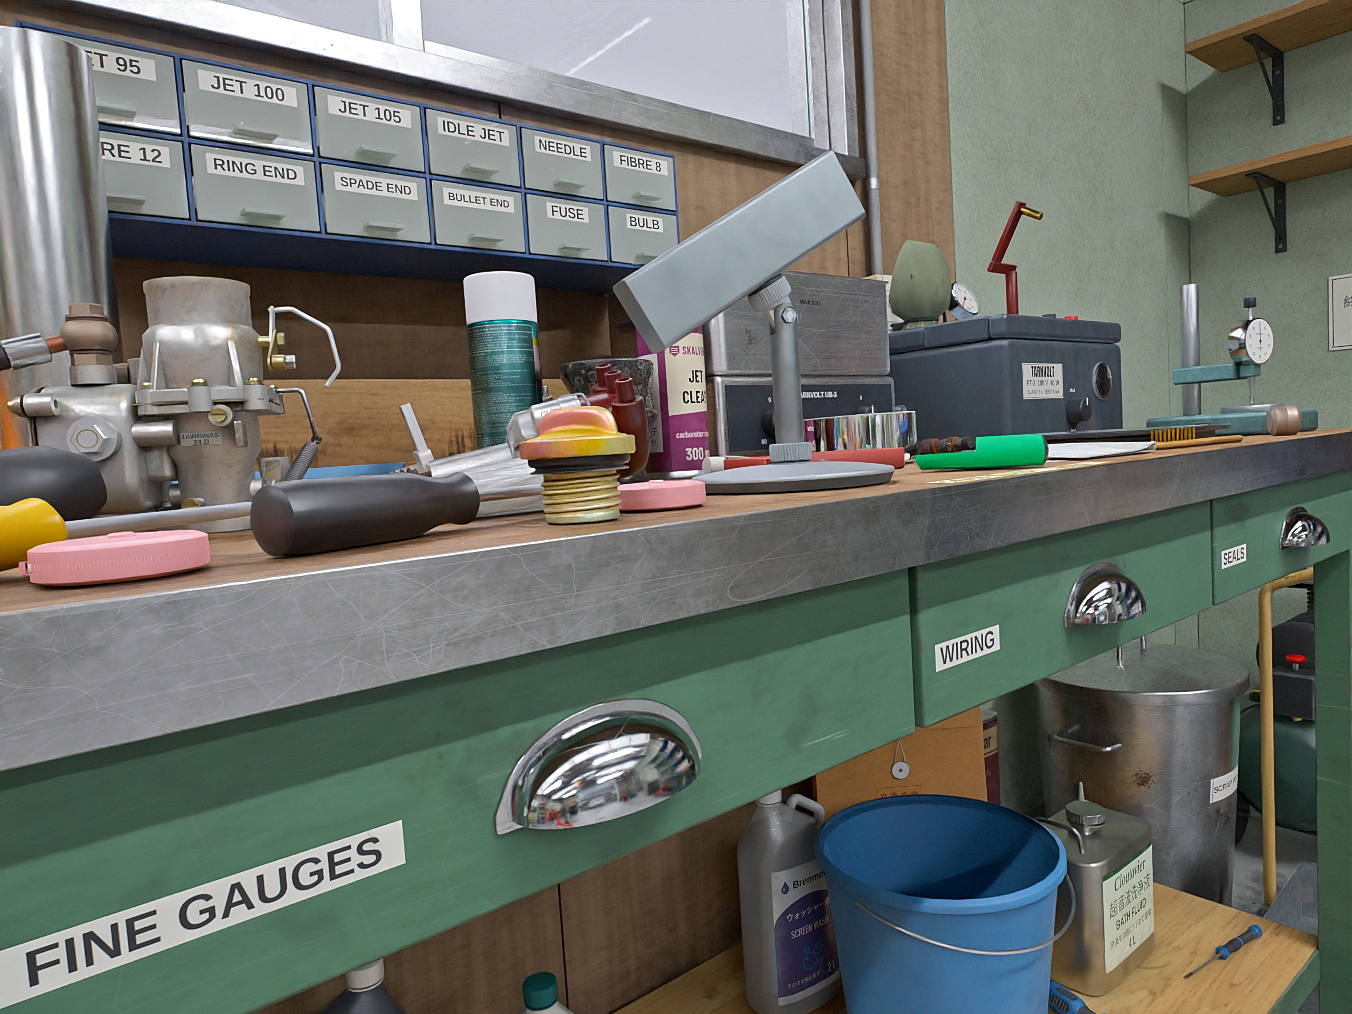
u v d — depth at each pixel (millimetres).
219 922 280
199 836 276
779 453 567
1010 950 853
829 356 1001
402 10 978
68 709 234
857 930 925
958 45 1610
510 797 343
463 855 333
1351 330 2025
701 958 1244
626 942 1160
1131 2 2048
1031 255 1782
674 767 367
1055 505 563
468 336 759
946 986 877
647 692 388
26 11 746
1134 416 2087
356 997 791
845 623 472
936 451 960
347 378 920
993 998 878
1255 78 2127
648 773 356
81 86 557
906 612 506
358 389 908
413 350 965
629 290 522
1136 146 2074
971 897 1087
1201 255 2253
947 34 1588
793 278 962
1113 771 1487
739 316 911
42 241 538
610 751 353
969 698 548
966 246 1635
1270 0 2089
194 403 467
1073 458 722
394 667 290
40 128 536
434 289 979
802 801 1124
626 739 359
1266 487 876
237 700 260
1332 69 2010
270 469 508
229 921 282
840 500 431
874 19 1458
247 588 261
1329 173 2033
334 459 893
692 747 383
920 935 859
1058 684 1530
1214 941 1191
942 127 1583
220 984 281
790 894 1071
